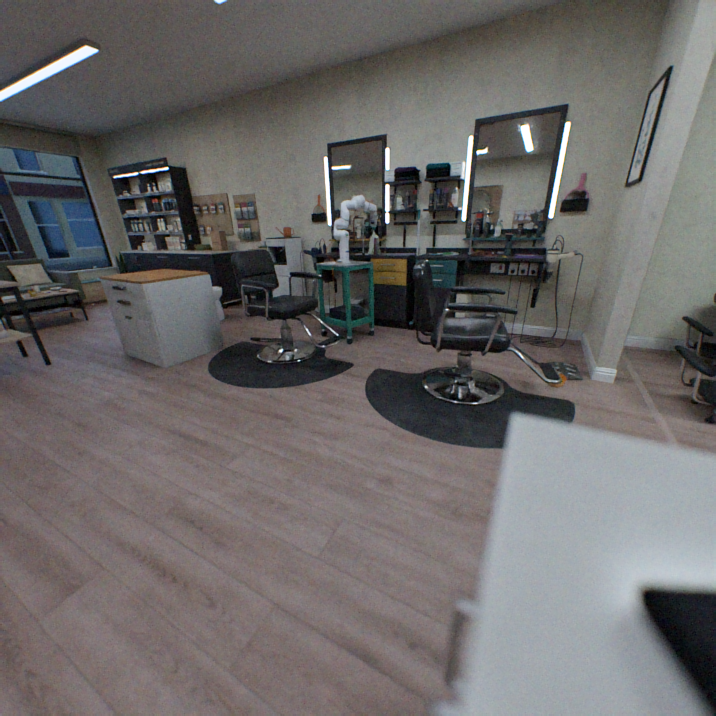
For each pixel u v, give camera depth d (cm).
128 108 447.5
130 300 284.8
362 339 354.1
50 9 246.2
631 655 22.2
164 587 113.5
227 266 498.4
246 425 205.6
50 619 105.1
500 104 295.0
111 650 96.8
